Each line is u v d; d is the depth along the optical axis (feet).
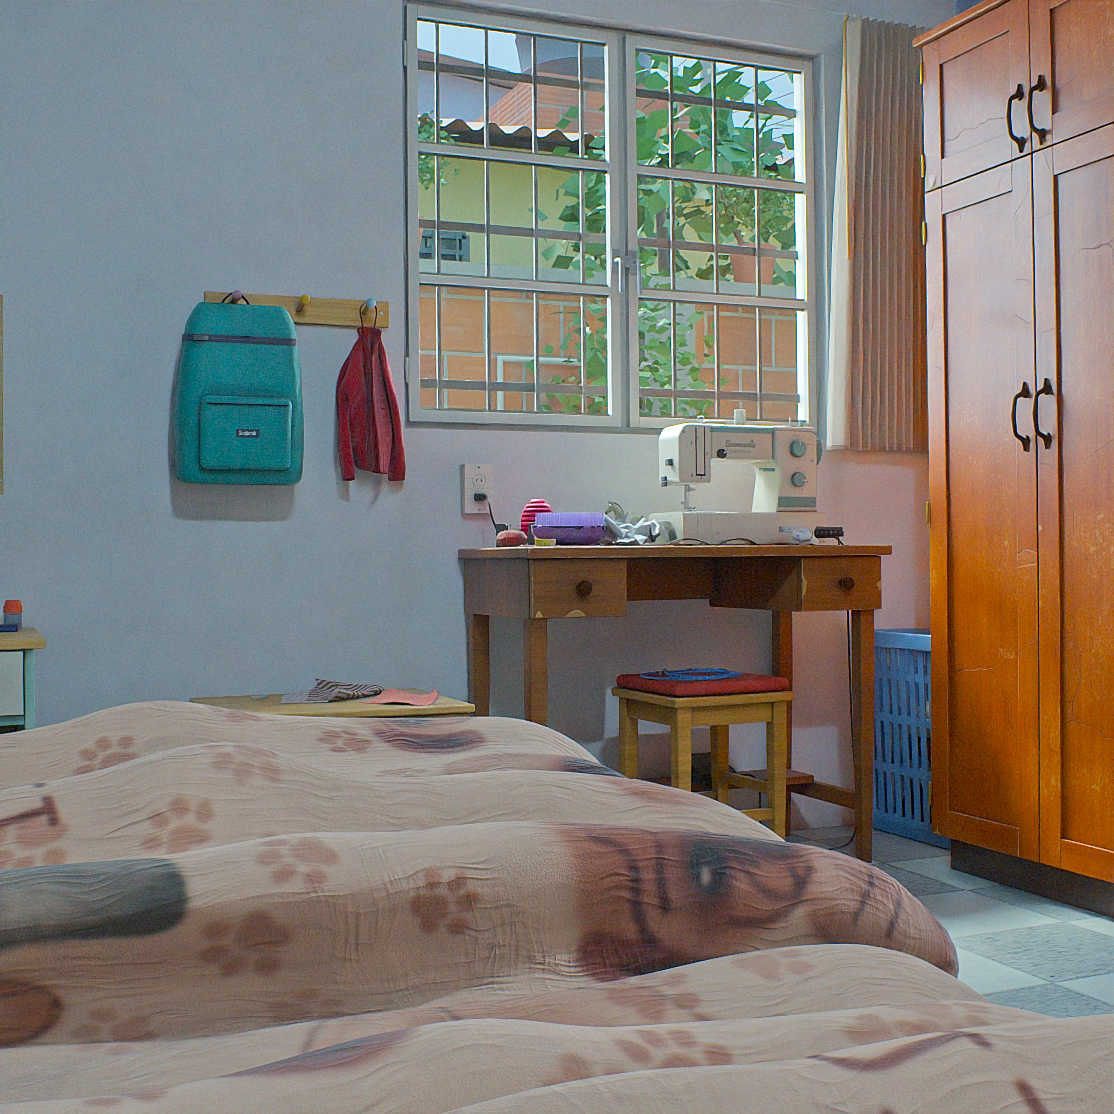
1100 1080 1.649
